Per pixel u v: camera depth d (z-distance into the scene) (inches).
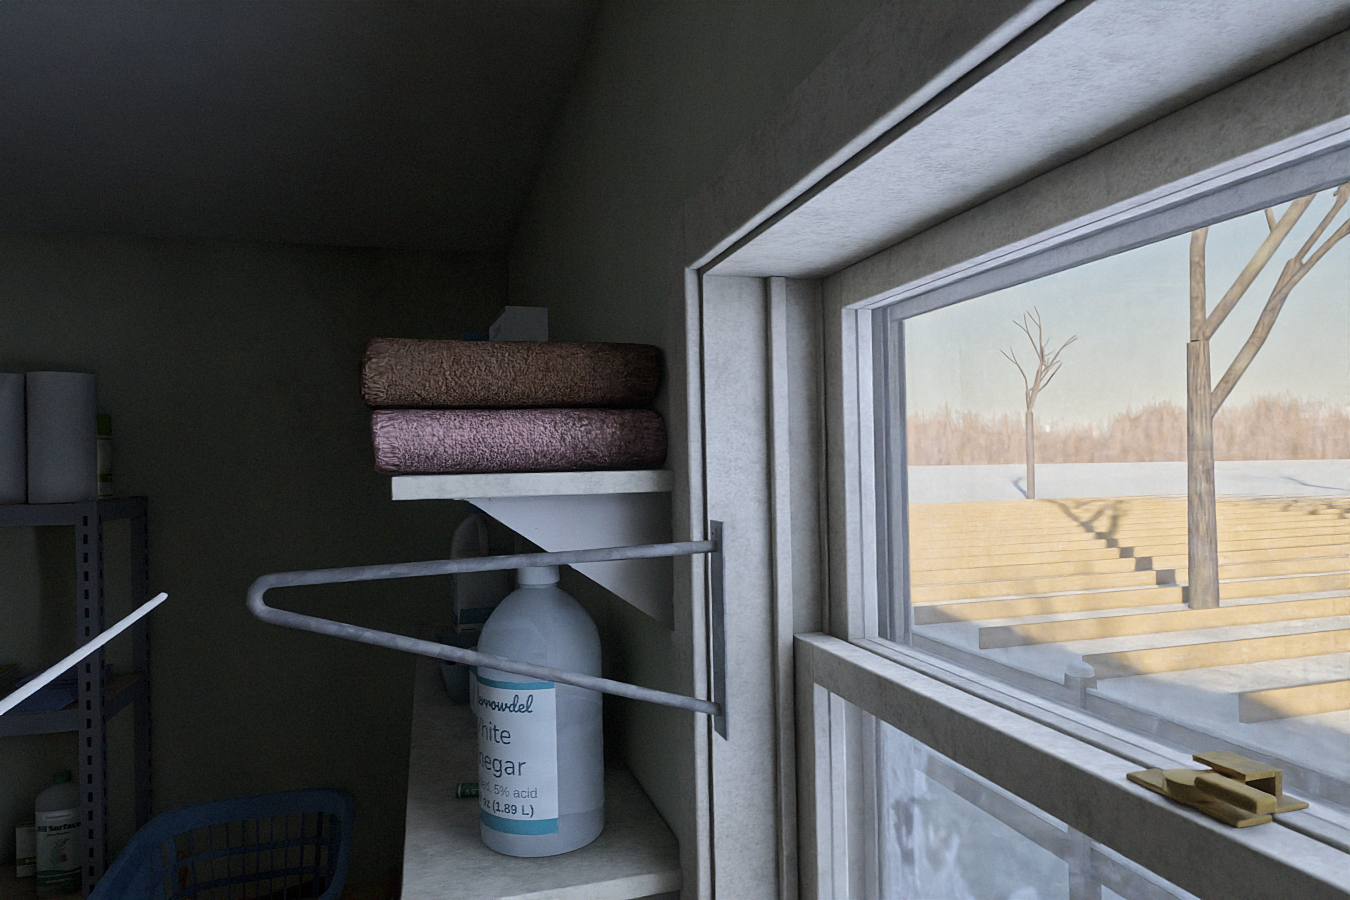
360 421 87.86
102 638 17.71
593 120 44.84
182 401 83.32
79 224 78.20
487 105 54.19
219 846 83.85
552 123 57.27
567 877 28.90
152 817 81.58
